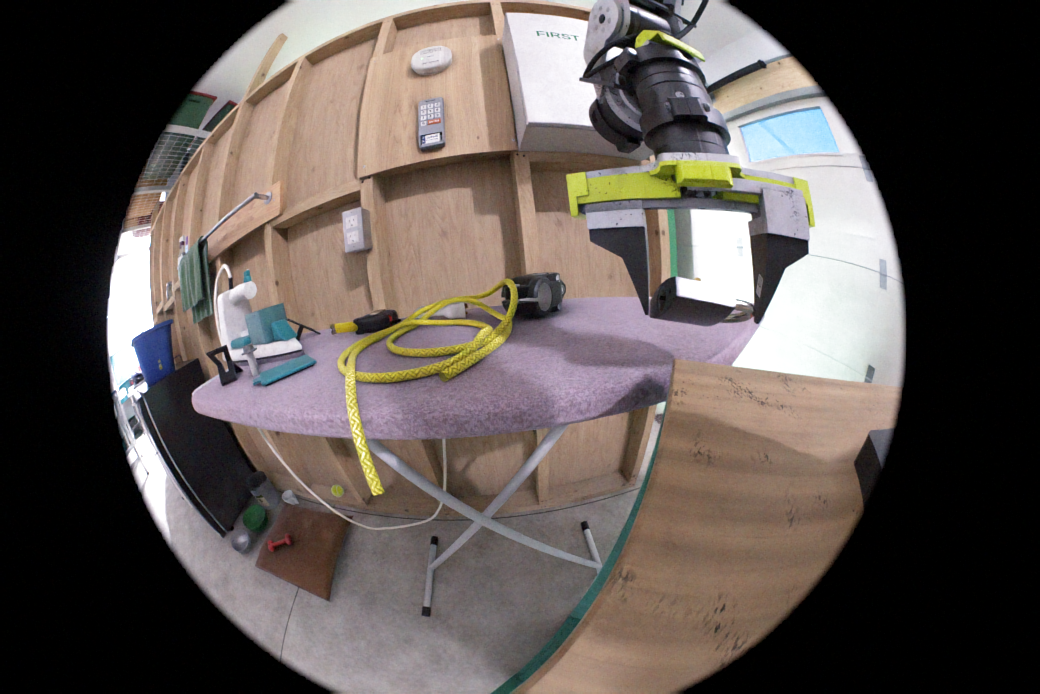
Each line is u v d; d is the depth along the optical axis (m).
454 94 0.433
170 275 0.444
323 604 0.301
